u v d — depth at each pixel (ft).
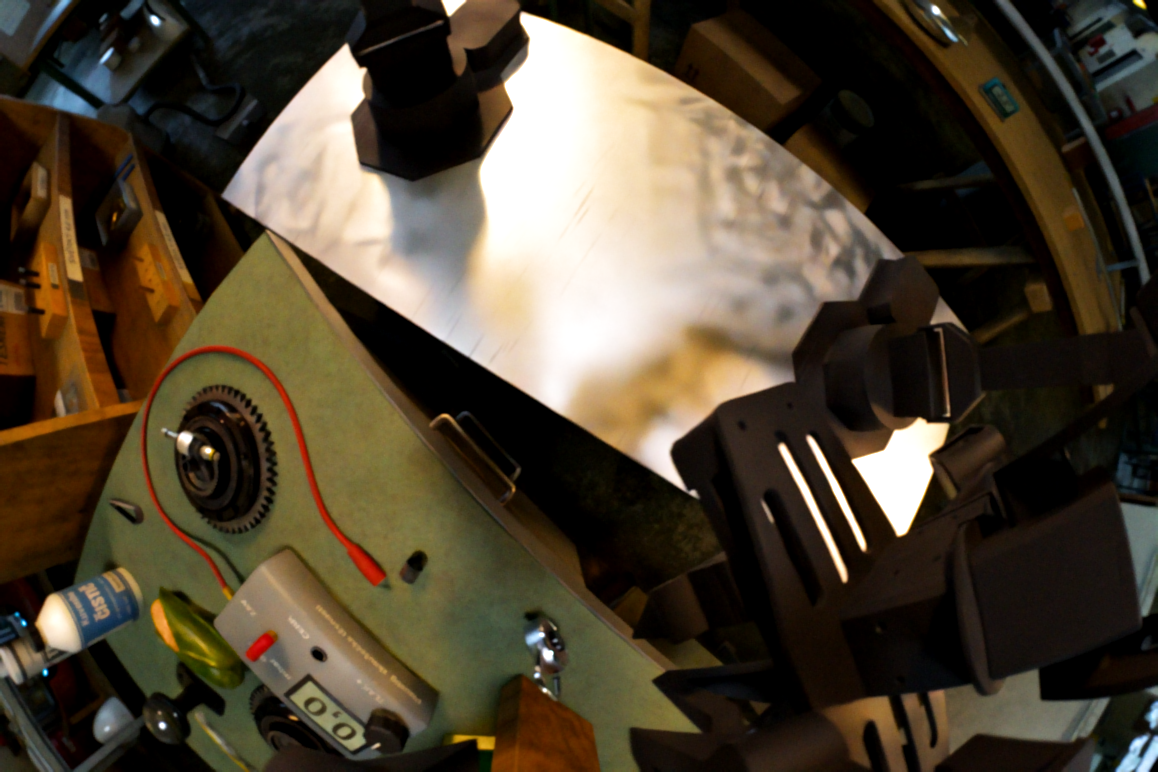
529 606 1.035
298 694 0.807
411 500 1.024
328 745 0.901
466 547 1.030
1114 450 4.701
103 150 1.488
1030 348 0.646
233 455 0.907
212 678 0.774
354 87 1.355
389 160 1.331
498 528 1.036
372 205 1.354
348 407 1.018
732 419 0.309
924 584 0.185
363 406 1.021
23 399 0.832
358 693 0.825
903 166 4.047
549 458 3.661
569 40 1.418
